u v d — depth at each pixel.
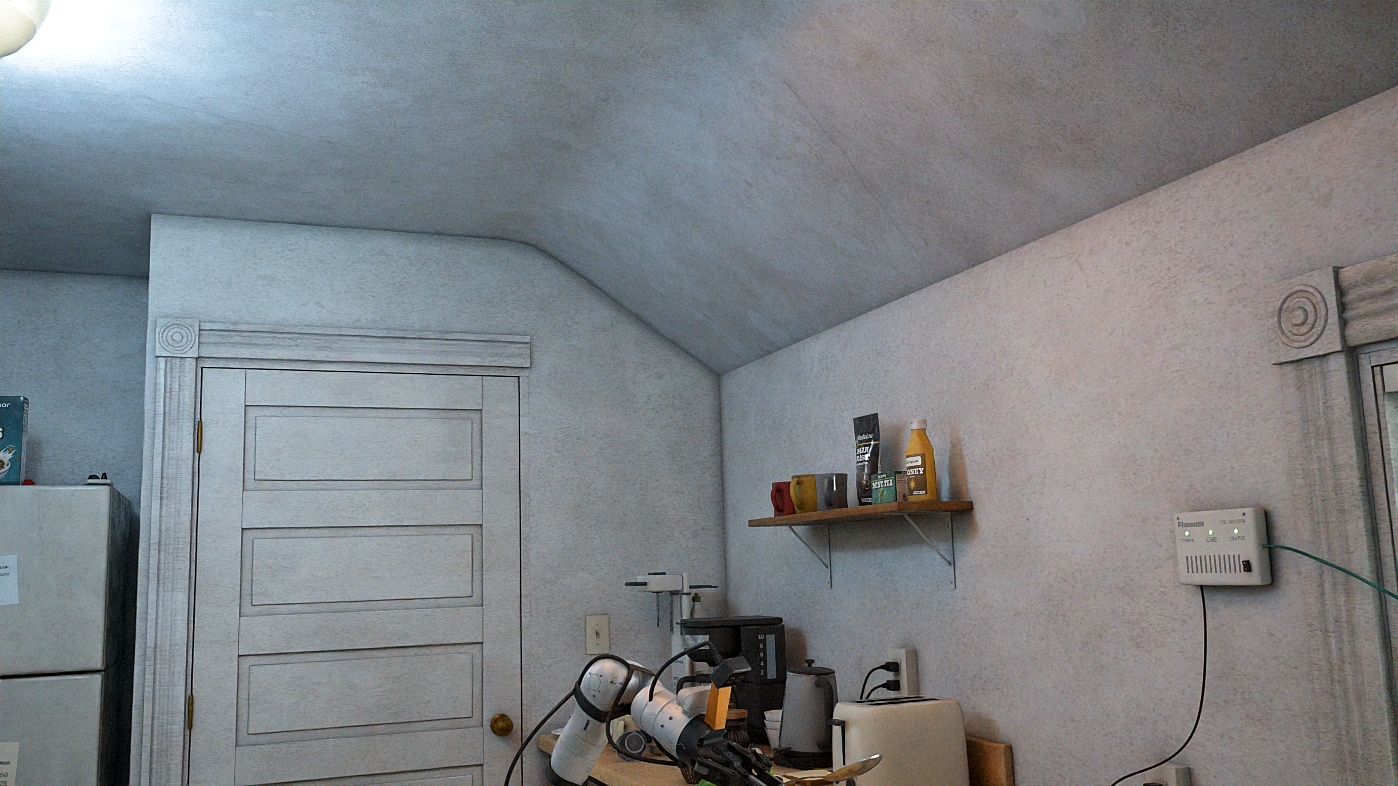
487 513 3.667
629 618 3.780
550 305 3.837
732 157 2.767
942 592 2.721
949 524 2.693
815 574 3.315
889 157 2.449
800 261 3.027
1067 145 2.140
